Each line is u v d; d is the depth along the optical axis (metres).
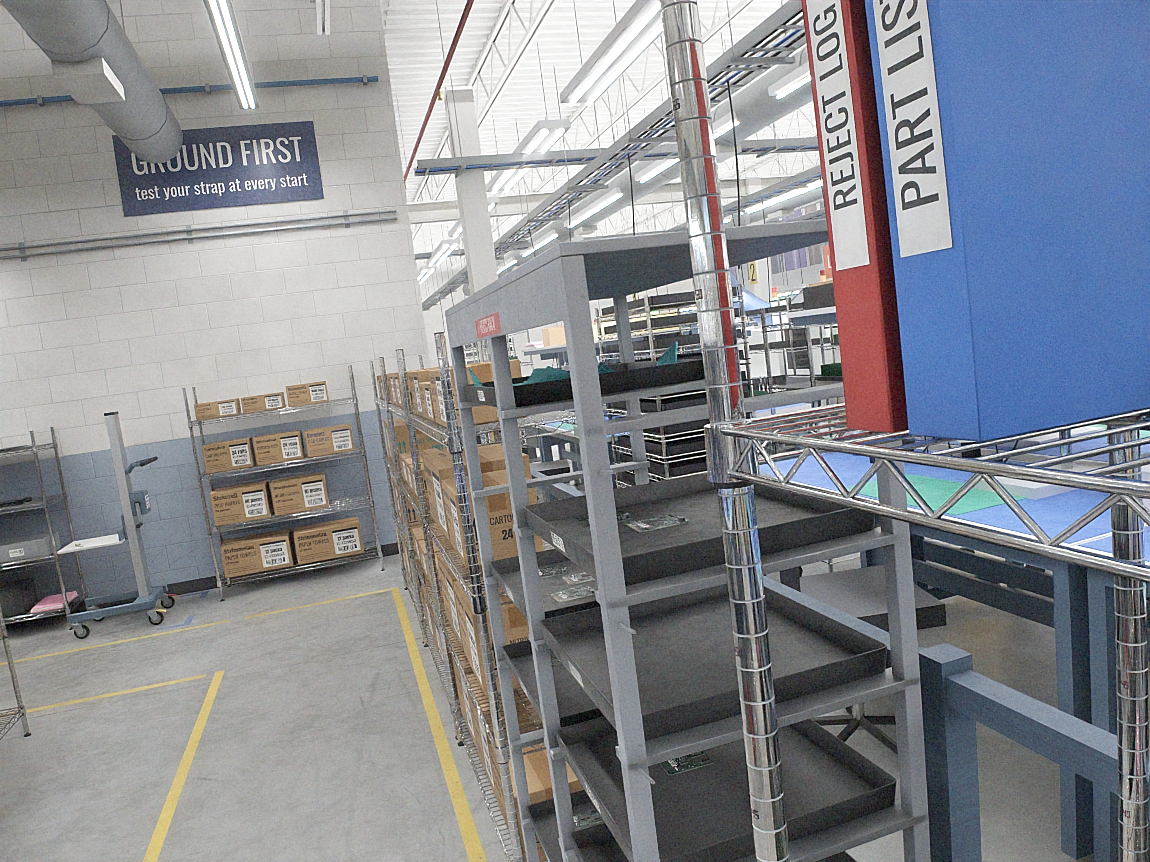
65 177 5.862
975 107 0.354
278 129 6.263
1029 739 0.908
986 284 0.361
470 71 8.623
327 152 6.392
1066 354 0.378
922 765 1.019
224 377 6.283
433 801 2.832
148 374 6.122
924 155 0.370
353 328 6.541
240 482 6.367
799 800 1.090
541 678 1.327
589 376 0.857
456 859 2.474
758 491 1.296
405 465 4.005
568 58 8.534
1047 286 0.372
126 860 2.651
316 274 6.431
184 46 6.035
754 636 0.567
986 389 0.365
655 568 0.928
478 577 1.985
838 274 0.449
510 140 11.607
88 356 5.991
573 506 1.314
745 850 0.989
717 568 0.942
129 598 5.809
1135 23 0.379
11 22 5.678
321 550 6.195
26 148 5.771
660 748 0.920
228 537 6.366
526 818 1.802
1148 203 0.388
